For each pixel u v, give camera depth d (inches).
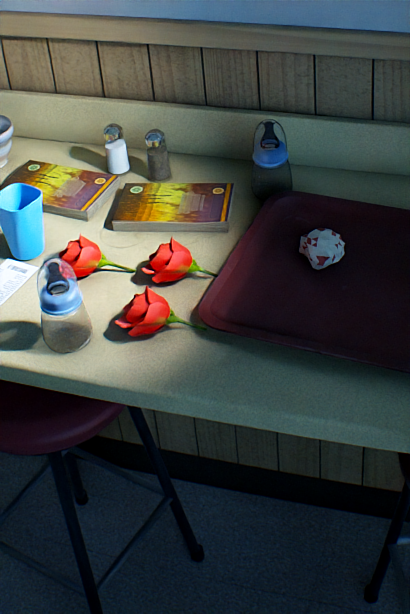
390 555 63.90
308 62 56.70
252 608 70.45
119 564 64.76
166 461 81.71
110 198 58.08
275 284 49.50
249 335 45.19
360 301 47.78
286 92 58.25
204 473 81.03
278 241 52.76
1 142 60.61
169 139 61.78
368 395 42.28
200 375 44.24
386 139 56.90
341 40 54.63
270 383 43.45
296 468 76.77
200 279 50.57
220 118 59.72
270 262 51.16
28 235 51.88
